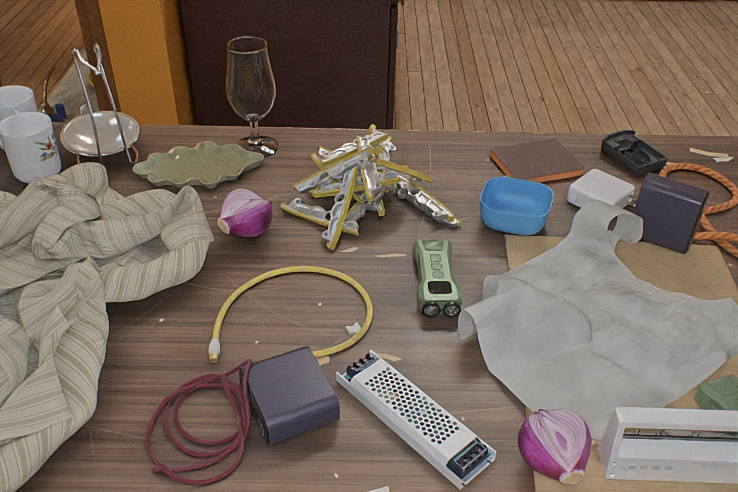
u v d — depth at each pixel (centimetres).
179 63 193.3
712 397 81.5
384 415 80.7
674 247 104.0
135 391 84.2
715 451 74.7
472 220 110.6
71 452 77.7
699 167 121.4
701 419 71.9
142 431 79.9
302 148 125.7
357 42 194.1
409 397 81.6
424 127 280.3
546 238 106.9
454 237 107.4
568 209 113.3
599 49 338.4
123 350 89.0
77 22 351.4
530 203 112.1
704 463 74.1
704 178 120.7
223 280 99.2
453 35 347.8
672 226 102.5
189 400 83.3
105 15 175.9
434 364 88.2
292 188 116.3
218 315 92.9
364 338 91.3
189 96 204.7
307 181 111.4
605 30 355.6
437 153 125.2
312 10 189.0
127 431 79.9
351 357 88.8
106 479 75.3
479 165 122.5
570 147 127.5
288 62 197.7
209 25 191.7
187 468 75.9
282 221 109.6
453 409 83.0
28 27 345.7
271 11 189.3
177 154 121.9
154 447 78.4
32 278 91.1
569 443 73.3
